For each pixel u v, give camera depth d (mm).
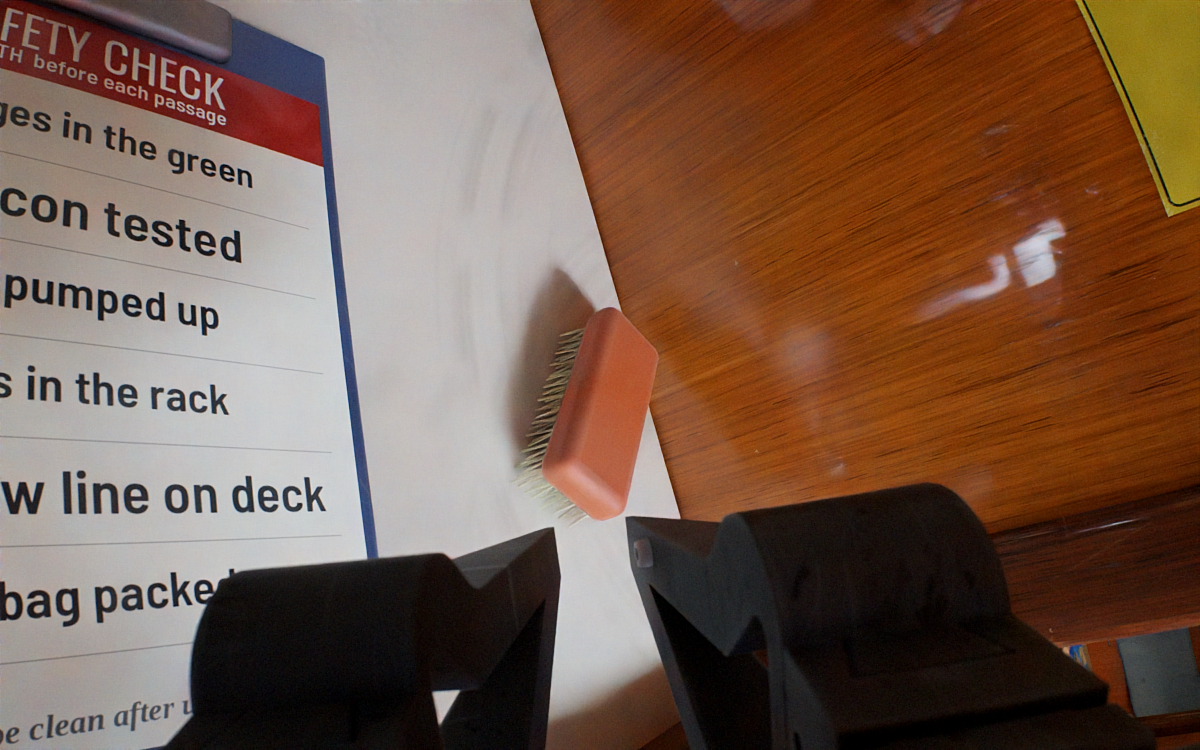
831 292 285
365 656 56
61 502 149
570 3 354
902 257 266
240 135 208
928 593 56
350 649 56
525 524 259
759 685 96
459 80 303
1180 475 214
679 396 334
